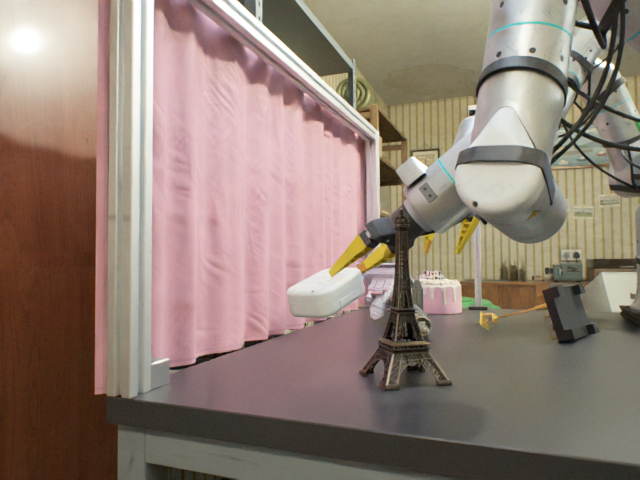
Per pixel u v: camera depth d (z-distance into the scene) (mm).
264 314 1063
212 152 922
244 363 820
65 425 1030
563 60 589
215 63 931
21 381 940
